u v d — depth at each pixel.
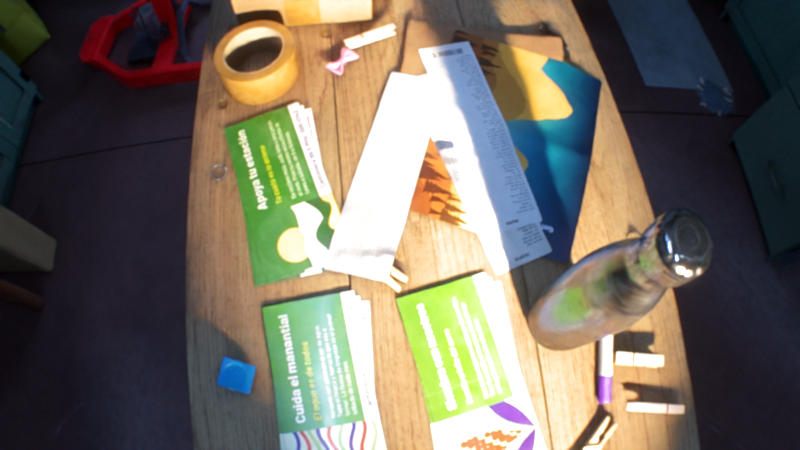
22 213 1.309
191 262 0.512
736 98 1.525
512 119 0.575
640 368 0.477
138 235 1.291
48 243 1.225
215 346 0.481
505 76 0.599
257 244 0.518
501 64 0.606
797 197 1.115
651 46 1.587
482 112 0.574
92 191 1.339
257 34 0.583
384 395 0.468
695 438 0.447
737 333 1.211
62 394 1.113
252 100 0.577
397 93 0.586
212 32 0.632
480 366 0.476
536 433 0.452
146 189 1.343
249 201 0.535
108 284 1.236
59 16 1.639
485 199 0.537
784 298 1.248
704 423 1.119
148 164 1.373
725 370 1.172
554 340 0.437
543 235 0.526
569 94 0.593
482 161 0.554
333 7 0.607
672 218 0.257
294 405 0.459
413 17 0.641
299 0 0.588
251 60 0.612
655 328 0.493
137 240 1.286
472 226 0.528
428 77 0.595
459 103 0.579
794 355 1.182
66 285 1.229
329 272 0.512
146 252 1.274
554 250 0.519
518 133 0.565
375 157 0.556
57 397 1.109
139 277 1.247
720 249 1.306
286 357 0.476
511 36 0.624
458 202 0.536
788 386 1.148
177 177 1.358
